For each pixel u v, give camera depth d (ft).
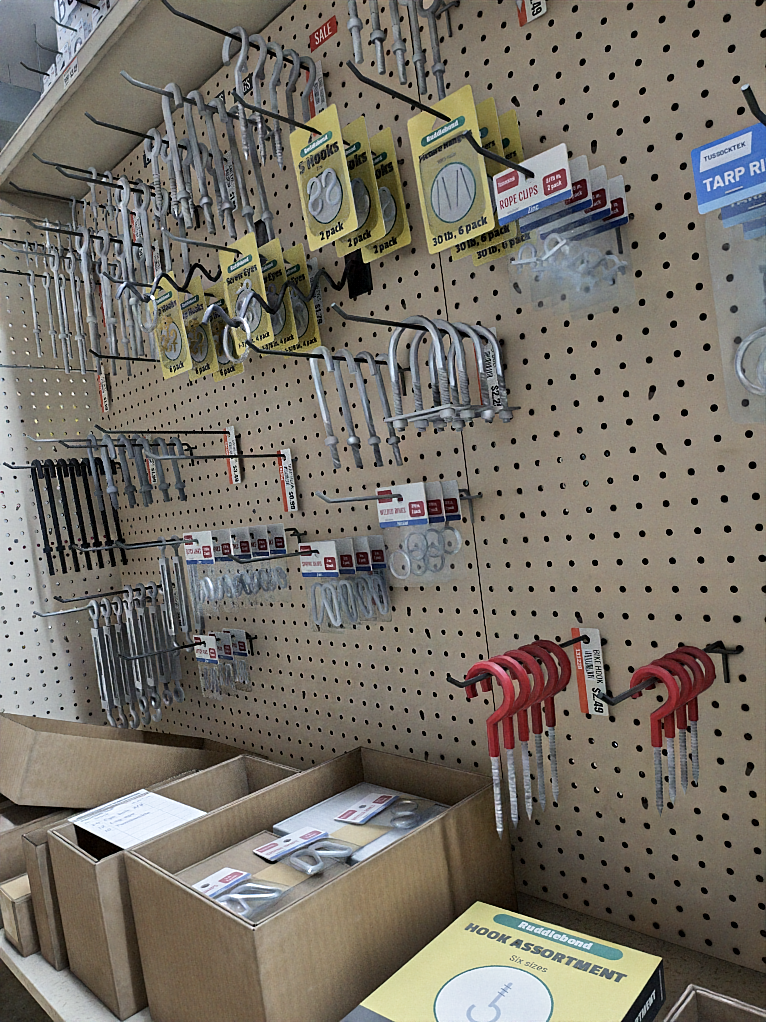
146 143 3.086
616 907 2.328
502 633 2.543
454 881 2.127
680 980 2.031
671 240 1.982
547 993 1.673
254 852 2.265
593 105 2.094
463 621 2.663
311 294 2.653
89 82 3.311
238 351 2.853
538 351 2.321
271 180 3.167
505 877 2.302
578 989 1.672
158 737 3.865
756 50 1.770
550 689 2.014
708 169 1.395
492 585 2.552
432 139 2.098
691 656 1.835
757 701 1.951
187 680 4.173
